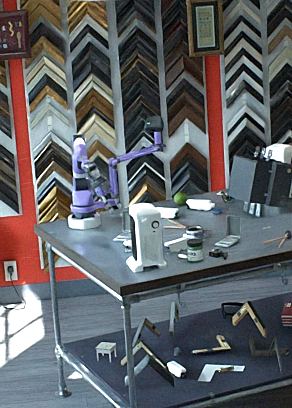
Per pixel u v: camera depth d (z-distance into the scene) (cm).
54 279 579.7
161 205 595.4
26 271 722.0
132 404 507.9
